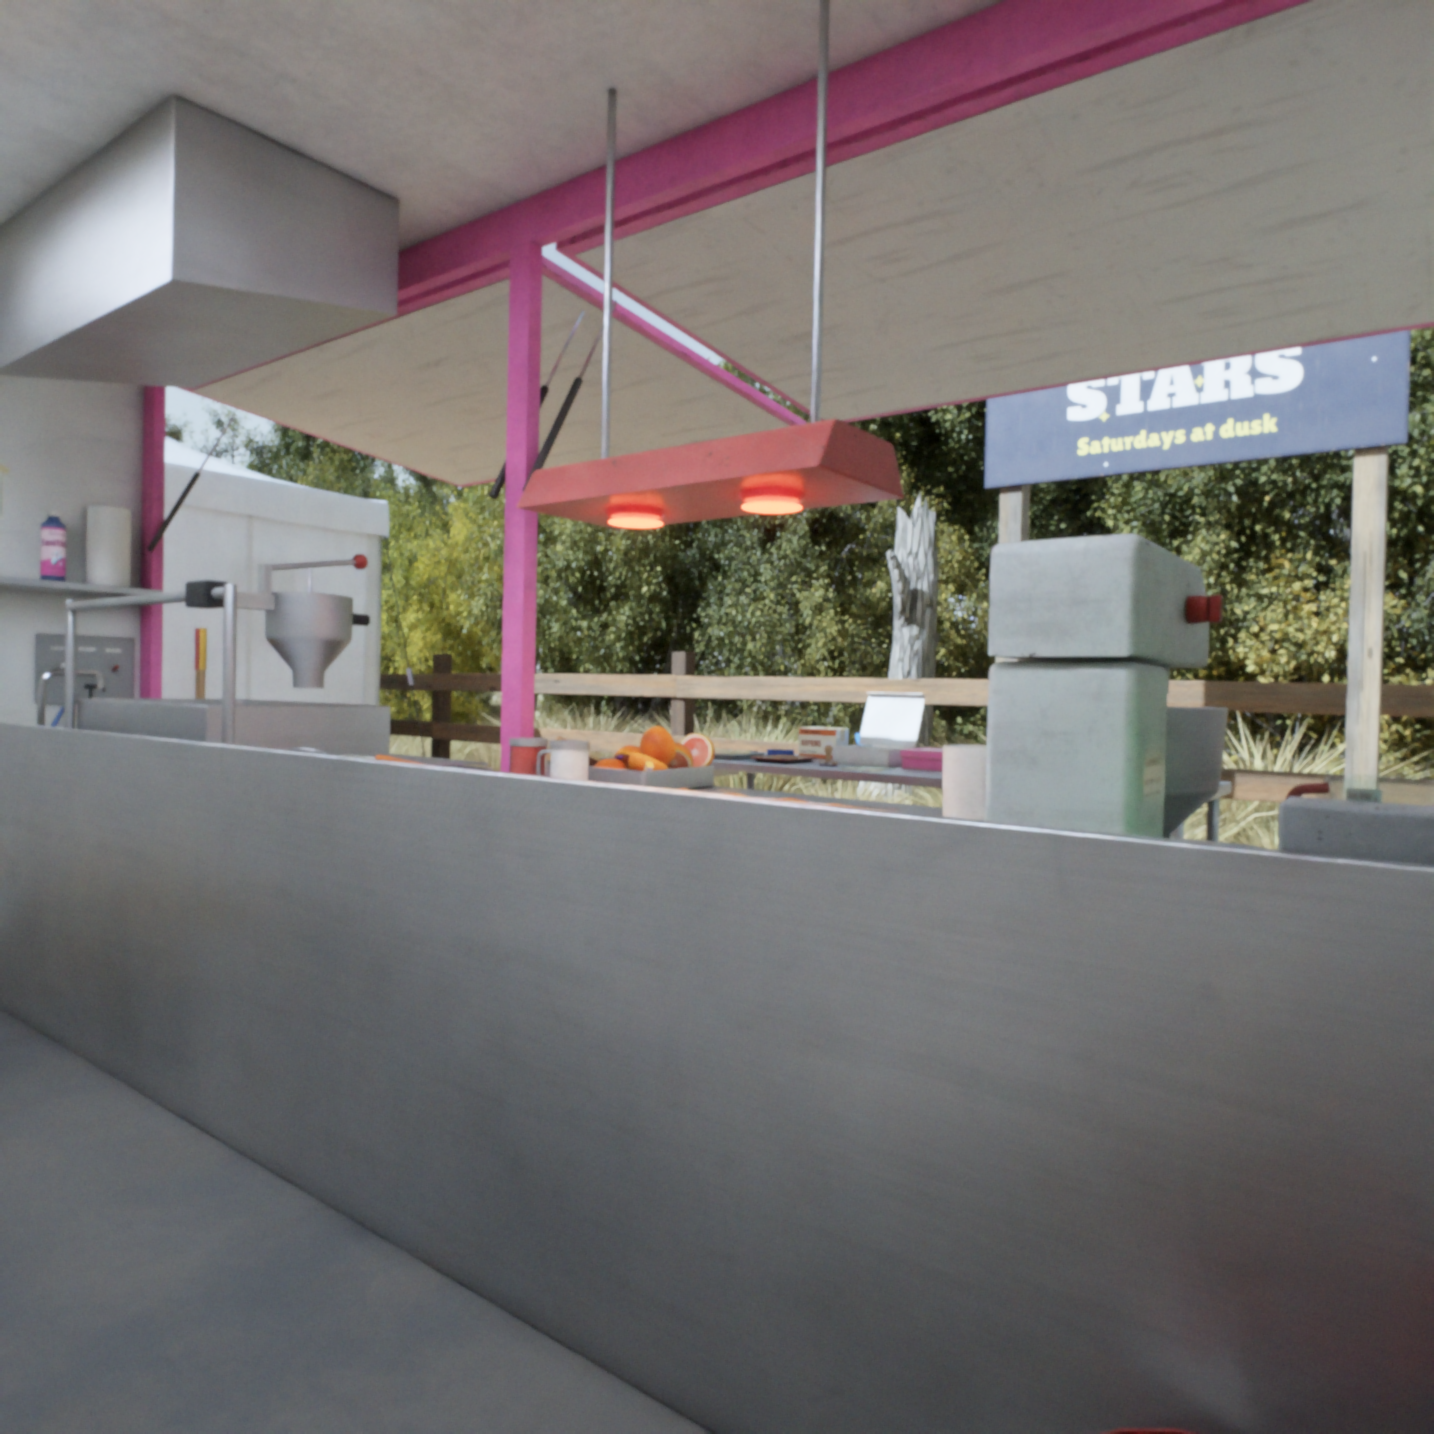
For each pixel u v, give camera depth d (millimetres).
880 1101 814
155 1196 1320
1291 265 1813
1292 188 1590
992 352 2280
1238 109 1423
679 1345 944
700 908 928
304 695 6560
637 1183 976
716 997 917
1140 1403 691
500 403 2883
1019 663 927
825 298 2093
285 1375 984
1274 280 1869
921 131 1536
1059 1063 726
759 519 11053
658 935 959
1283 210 1651
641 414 2877
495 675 7315
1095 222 1734
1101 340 2174
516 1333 1058
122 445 2939
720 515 1586
